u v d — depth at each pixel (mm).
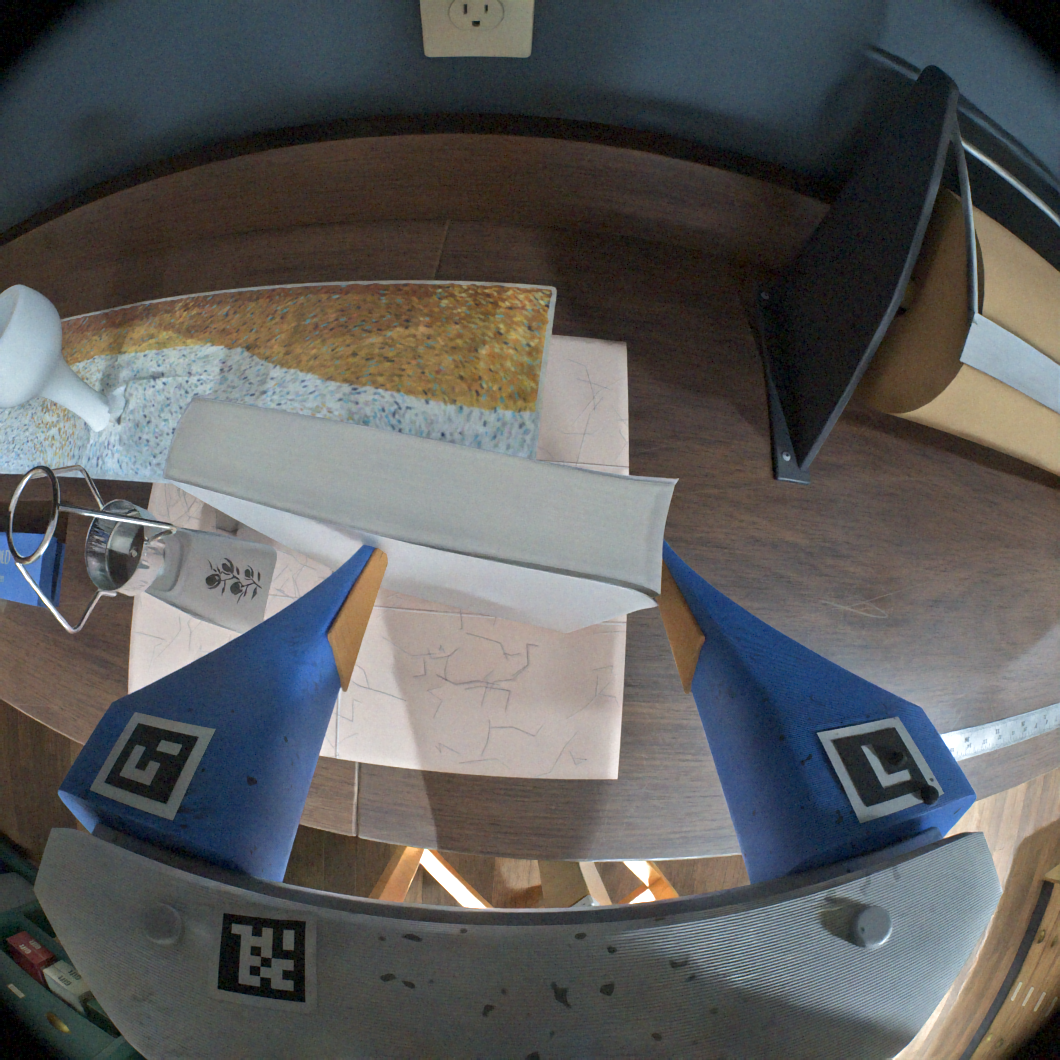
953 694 296
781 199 289
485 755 278
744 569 308
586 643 294
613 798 276
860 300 237
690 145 281
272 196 316
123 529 191
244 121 260
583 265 353
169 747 60
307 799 265
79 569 284
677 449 323
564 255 354
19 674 260
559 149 282
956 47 113
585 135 276
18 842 889
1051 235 213
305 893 50
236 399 316
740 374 339
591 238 360
